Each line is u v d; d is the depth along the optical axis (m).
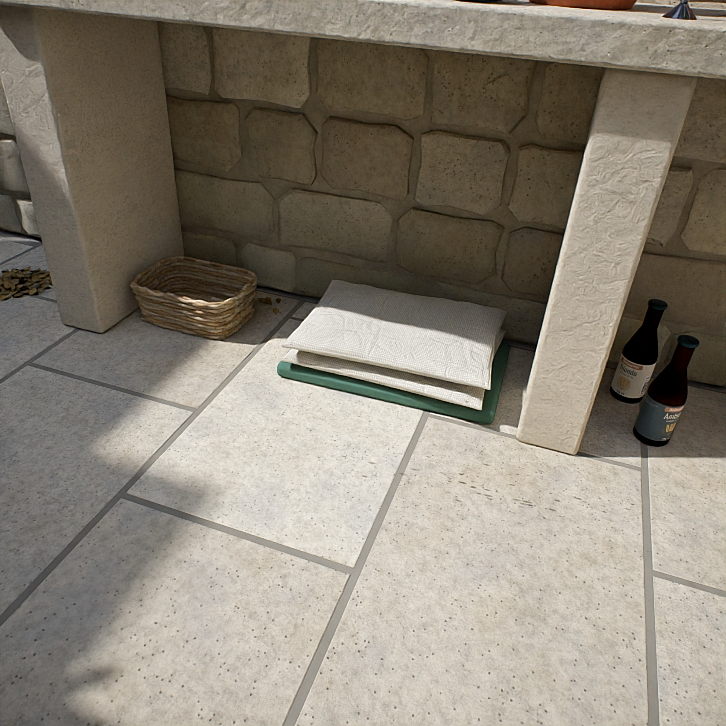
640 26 0.668
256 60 1.167
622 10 0.762
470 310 1.189
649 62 0.682
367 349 1.067
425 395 1.062
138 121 1.198
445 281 1.286
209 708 0.653
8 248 1.549
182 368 1.160
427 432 1.043
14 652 0.693
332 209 1.274
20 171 1.500
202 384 1.122
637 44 0.677
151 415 1.043
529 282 1.208
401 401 1.091
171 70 1.237
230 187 1.329
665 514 0.915
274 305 1.377
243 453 0.978
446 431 1.048
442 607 0.767
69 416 1.030
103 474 0.925
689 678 0.707
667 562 0.842
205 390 1.108
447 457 0.994
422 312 1.179
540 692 0.685
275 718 0.648
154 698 0.659
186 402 1.077
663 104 0.719
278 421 1.047
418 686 0.684
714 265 1.087
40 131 1.035
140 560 0.802
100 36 1.060
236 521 0.864
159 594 0.762
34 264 1.484
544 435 1.007
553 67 1.011
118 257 1.232
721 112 0.966
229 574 0.791
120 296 1.265
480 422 1.069
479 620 0.755
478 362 1.054
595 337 0.892
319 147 1.229
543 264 1.180
